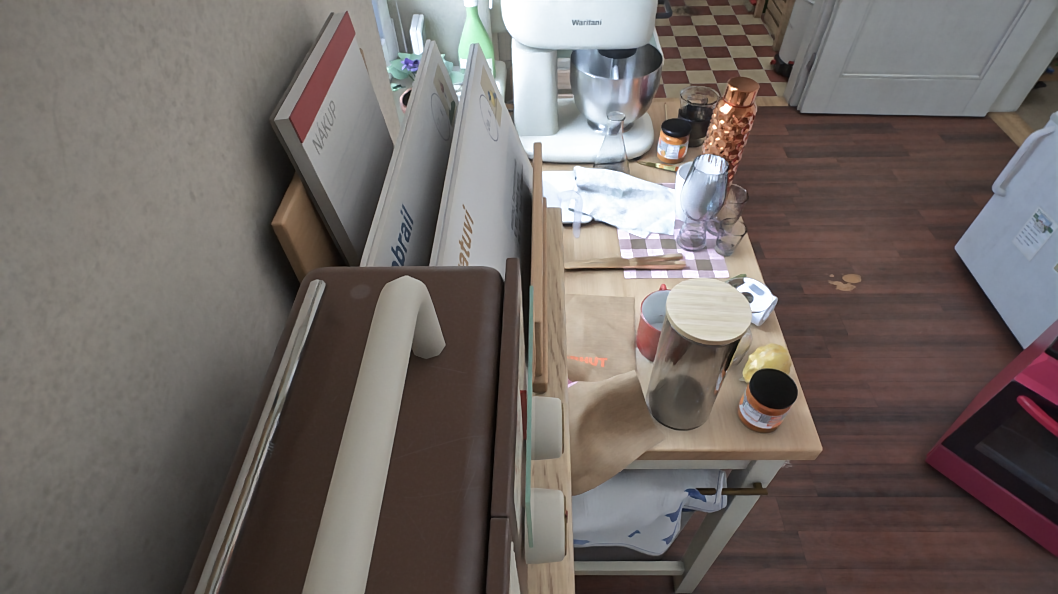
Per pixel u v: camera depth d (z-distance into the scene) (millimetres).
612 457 820
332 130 272
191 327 200
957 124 2868
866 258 2259
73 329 151
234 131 228
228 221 223
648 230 1128
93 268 157
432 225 307
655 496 931
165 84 187
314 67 261
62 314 147
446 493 148
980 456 1508
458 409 164
